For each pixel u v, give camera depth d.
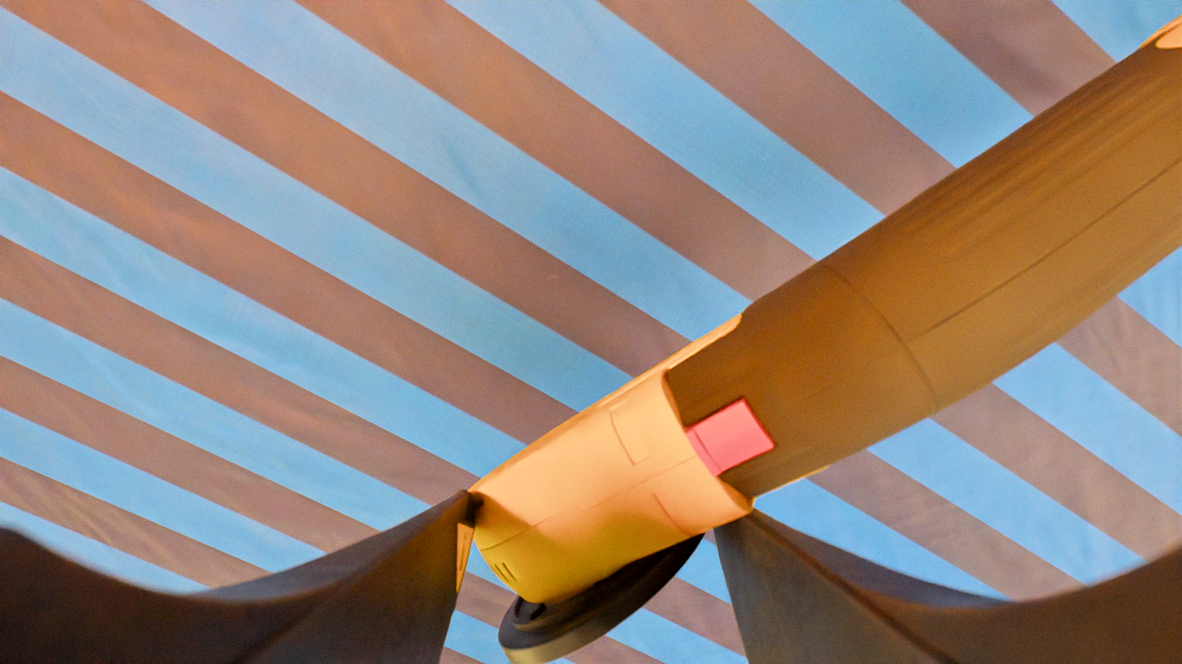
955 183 0.102
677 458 0.107
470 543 0.135
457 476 0.285
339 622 0.070
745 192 0.230
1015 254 0.087
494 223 0.235
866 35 0.207
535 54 0.210
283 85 0.214
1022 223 0.089
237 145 0.223
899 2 0.203
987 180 0.097
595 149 0.223
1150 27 0.206
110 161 0.225
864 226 0.235
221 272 0.243
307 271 0.243
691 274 0.243
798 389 0.096
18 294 0.247
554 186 0.229
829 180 0.228
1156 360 0.259
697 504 0.108
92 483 0.287
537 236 0.237
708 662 0.338
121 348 0.257
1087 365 0.260
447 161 0.225
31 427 0.274
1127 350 0.257
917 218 0.098
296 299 0.248
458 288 0.246
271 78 0.213
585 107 0.217
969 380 0.092
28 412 0.270
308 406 0.269
